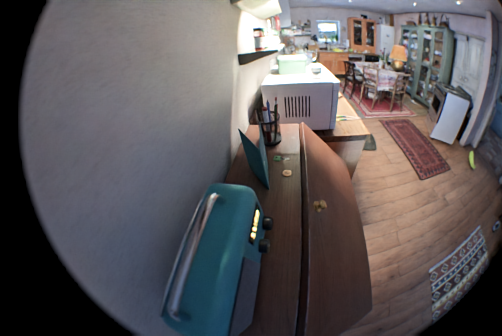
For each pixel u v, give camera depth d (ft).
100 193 0.239
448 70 5.197
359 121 2.593
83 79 0.200
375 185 4.172
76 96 0.175
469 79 3.458
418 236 2.012
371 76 8.184
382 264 1.862
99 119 0.295
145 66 0.539
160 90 0.668
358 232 1.181
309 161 1.433
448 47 4.416
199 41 1.010
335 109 2.221
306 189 1.122
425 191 3.160
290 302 0.388
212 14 1.140
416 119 7.003
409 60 9.081
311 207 0.986
